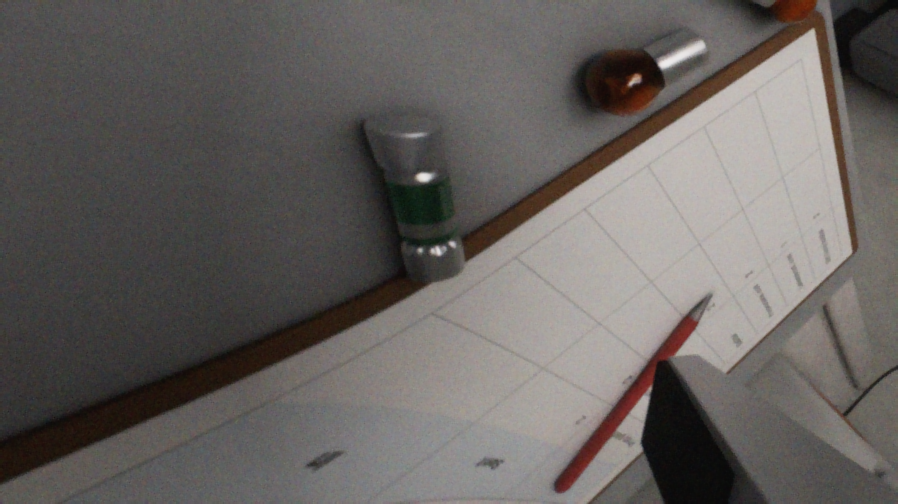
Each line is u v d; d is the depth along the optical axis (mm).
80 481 159
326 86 133
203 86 127
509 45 151
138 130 128
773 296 349
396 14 132
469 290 181
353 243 154
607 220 208
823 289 413
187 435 162
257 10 124
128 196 133
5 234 131
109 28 121
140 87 125
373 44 133
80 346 145
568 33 161
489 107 156
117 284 140
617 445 307
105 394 153
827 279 401
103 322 144
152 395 154
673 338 281
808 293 387
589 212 200
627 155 198
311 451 182
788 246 326
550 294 208
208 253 142
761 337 369
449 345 188
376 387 180
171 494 170
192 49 124
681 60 178
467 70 147
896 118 1387
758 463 66
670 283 260
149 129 128
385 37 133
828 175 314
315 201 144
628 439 313
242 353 156
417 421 198
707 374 88
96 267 138
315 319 159
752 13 209
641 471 356
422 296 171
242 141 133
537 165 178
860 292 1093
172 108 127
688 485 73
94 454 156
